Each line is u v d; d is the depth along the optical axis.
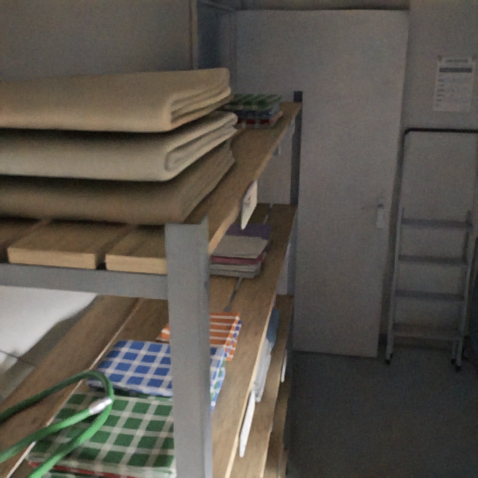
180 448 0.618
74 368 1.067
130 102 0.590
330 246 3.316
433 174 3.278
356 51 2.936
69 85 0.862
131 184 0.670
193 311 0.558
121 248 0.575
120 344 1.049
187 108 0.672
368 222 3.228
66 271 0.572
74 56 1.190
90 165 0.602
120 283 0.566
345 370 3.388
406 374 3.351
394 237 3.443
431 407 3.047
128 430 0.799
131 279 0.562
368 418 2.954
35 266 0.577
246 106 1.381
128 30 1.485
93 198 0.636
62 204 0.636
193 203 0.694
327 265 3.359
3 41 0.936
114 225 0.647
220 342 1.114
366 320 3.434
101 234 0.616
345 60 2.960
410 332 3.366
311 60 2.989
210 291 1.402
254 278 1.481
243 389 1.005
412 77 3.123
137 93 0.609
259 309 1.308
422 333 3.355
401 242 3.346
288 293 2.301
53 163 0.610
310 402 3.083
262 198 3.289
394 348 3.636
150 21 1.652
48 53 1.083
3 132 0.738
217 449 0.856
